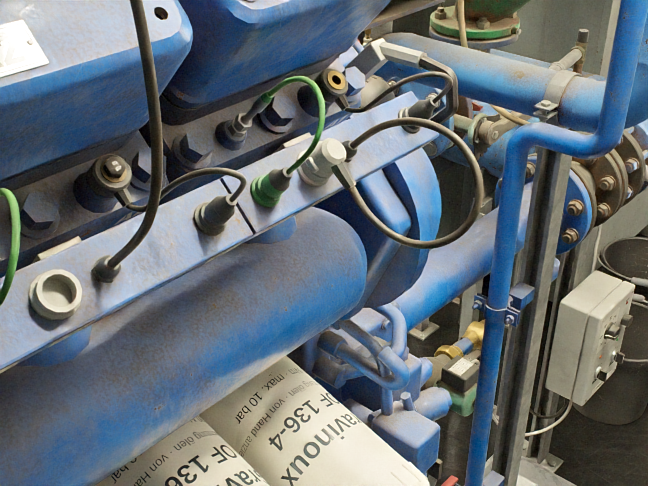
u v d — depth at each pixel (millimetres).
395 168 844
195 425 806
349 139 679
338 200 872
